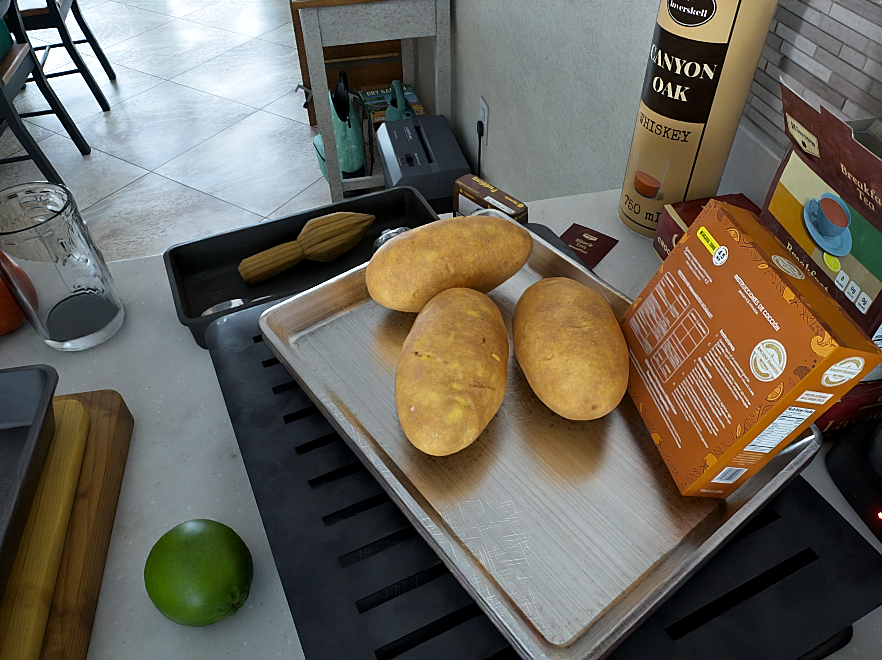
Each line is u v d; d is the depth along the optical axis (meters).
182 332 0.628
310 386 0.447
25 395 0.480
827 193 0.470
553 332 0.425
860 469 0.469
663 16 0.587
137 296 0.667
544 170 1.385
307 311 0.517
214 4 3.948
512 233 0.501
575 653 0.330
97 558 0.450
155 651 0.420
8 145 2.757
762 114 0.682
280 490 0.432
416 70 2.716
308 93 2.741
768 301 0.357
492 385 0.413
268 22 3.719
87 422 0.504
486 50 1.661
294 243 0.668
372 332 0.516
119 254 2.209
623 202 0.728
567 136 1.228
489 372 0.413
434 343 0.417
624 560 0.380
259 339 0.563
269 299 0.593
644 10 0.886
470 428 0.402
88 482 0.474
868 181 0.412
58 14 2.658
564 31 1.161
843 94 0.575
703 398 0.388
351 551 0.401
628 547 0.385
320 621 0.371
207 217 2.355
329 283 0.523
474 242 0.485
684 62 0.586
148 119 2.901
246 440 0.461
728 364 0.375
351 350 0.503
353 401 0.467
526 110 1.434
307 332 0.518
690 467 0.388
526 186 1.524
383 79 2.773
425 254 0.479
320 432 0.465
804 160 0.490
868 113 0.551
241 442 0.460
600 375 0.402
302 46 2.623
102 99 2.923
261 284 0.671
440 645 0.361
